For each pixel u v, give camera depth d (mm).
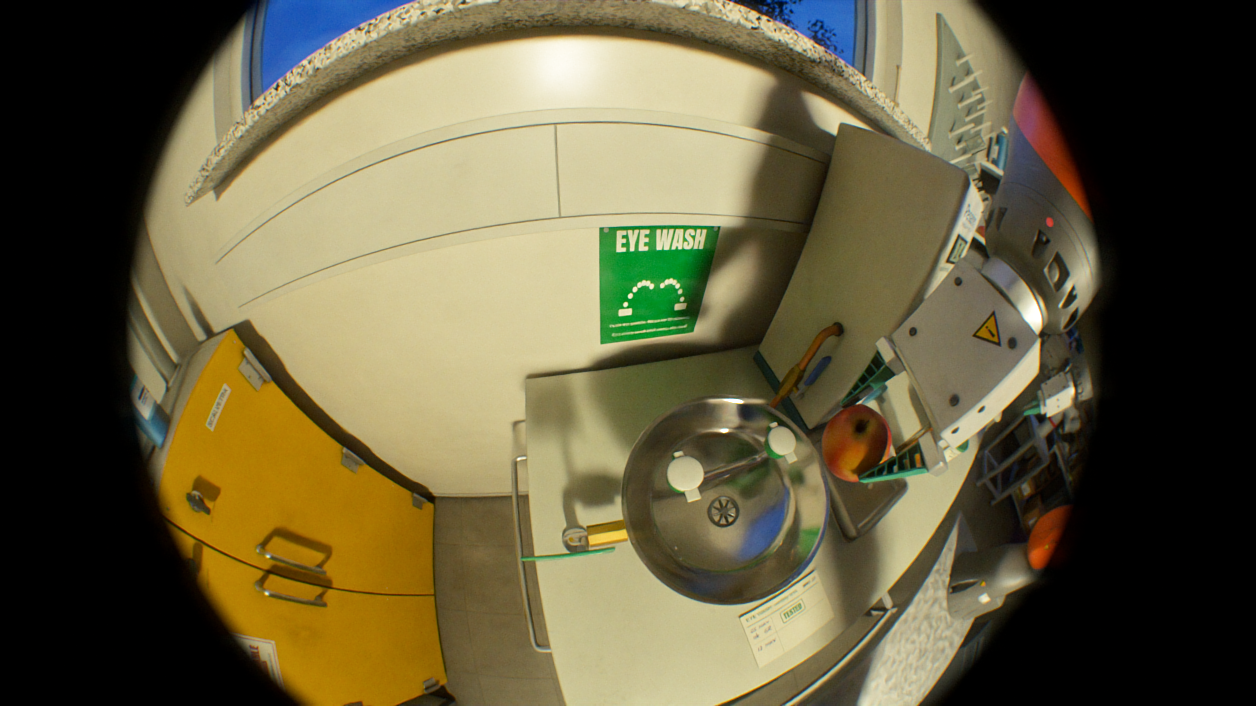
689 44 213
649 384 540
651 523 269
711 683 143
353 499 490
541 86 232
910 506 275
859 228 273
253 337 278
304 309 311
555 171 275
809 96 261
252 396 228
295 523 235
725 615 228
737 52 219
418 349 452
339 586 257
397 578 503
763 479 312
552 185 286
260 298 215
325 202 198
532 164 263
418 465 797
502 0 101
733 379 550
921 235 179
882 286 254
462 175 250
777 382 508
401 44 115
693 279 475
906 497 293
